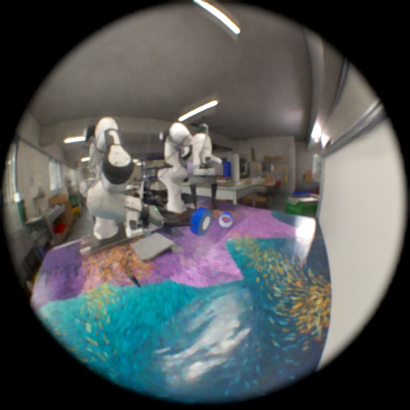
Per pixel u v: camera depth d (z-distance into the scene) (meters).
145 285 0.357
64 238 1.629
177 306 0.286
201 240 0.681
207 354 0.133
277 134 5.044
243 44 0.633
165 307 0.278
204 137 0.531
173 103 2.544
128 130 2.797
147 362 0.086
